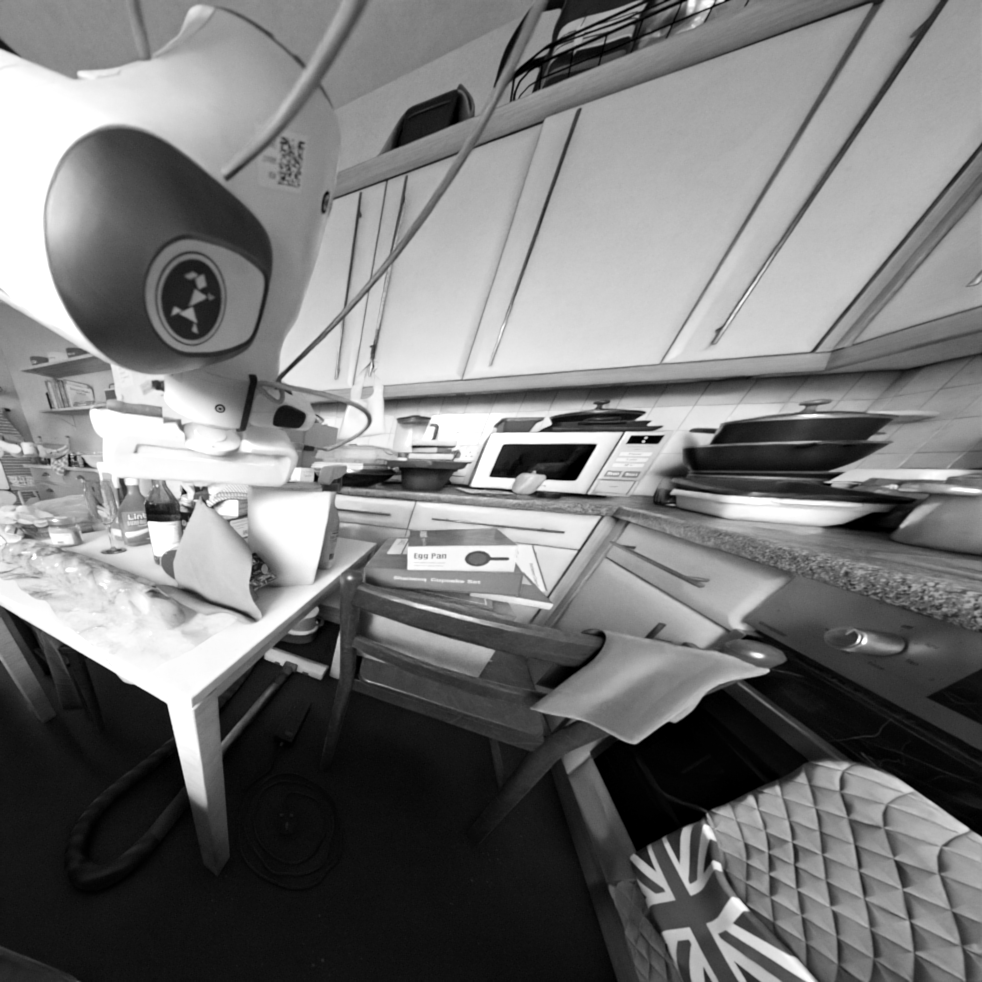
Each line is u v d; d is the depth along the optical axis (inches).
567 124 29.51
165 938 20.55
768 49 24.25
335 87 41.76
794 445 27.25
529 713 22.63
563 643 14.46
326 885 23.37
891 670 11.88
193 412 9.26
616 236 31.15
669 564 24.32
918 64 22.25
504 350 38.45
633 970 18.69
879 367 32.54
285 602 19.31
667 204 29.13
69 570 19.67
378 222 39.29
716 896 11.79
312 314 47.06
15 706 38.90
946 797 9.92
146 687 13.98
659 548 25.95
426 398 54.32
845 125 24.23
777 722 12.79
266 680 44.89
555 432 39.24
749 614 17.64
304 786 30.44
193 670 12.88
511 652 15.76
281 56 4.20
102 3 34.67
